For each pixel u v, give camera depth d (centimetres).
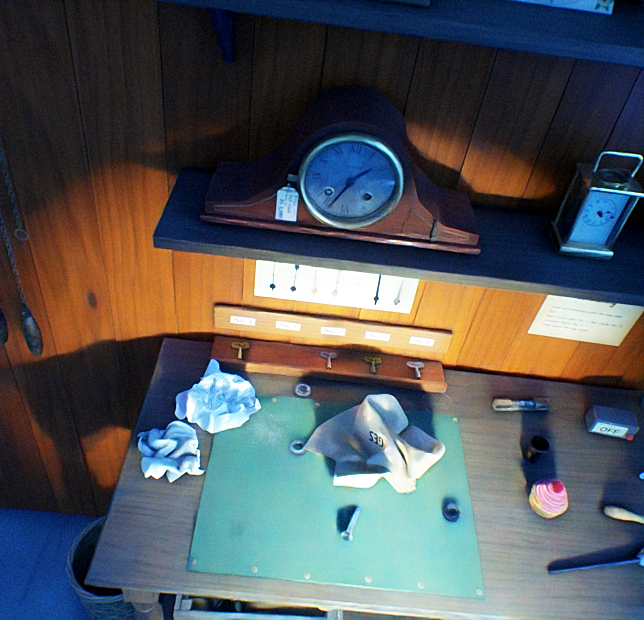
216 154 102.2
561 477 115.8
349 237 92.6
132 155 103.0
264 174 93.1
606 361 131.4
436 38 68.8
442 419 122.3
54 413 152.4
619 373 133.7
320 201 90.0
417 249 94.7
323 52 90.2
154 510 101.3
